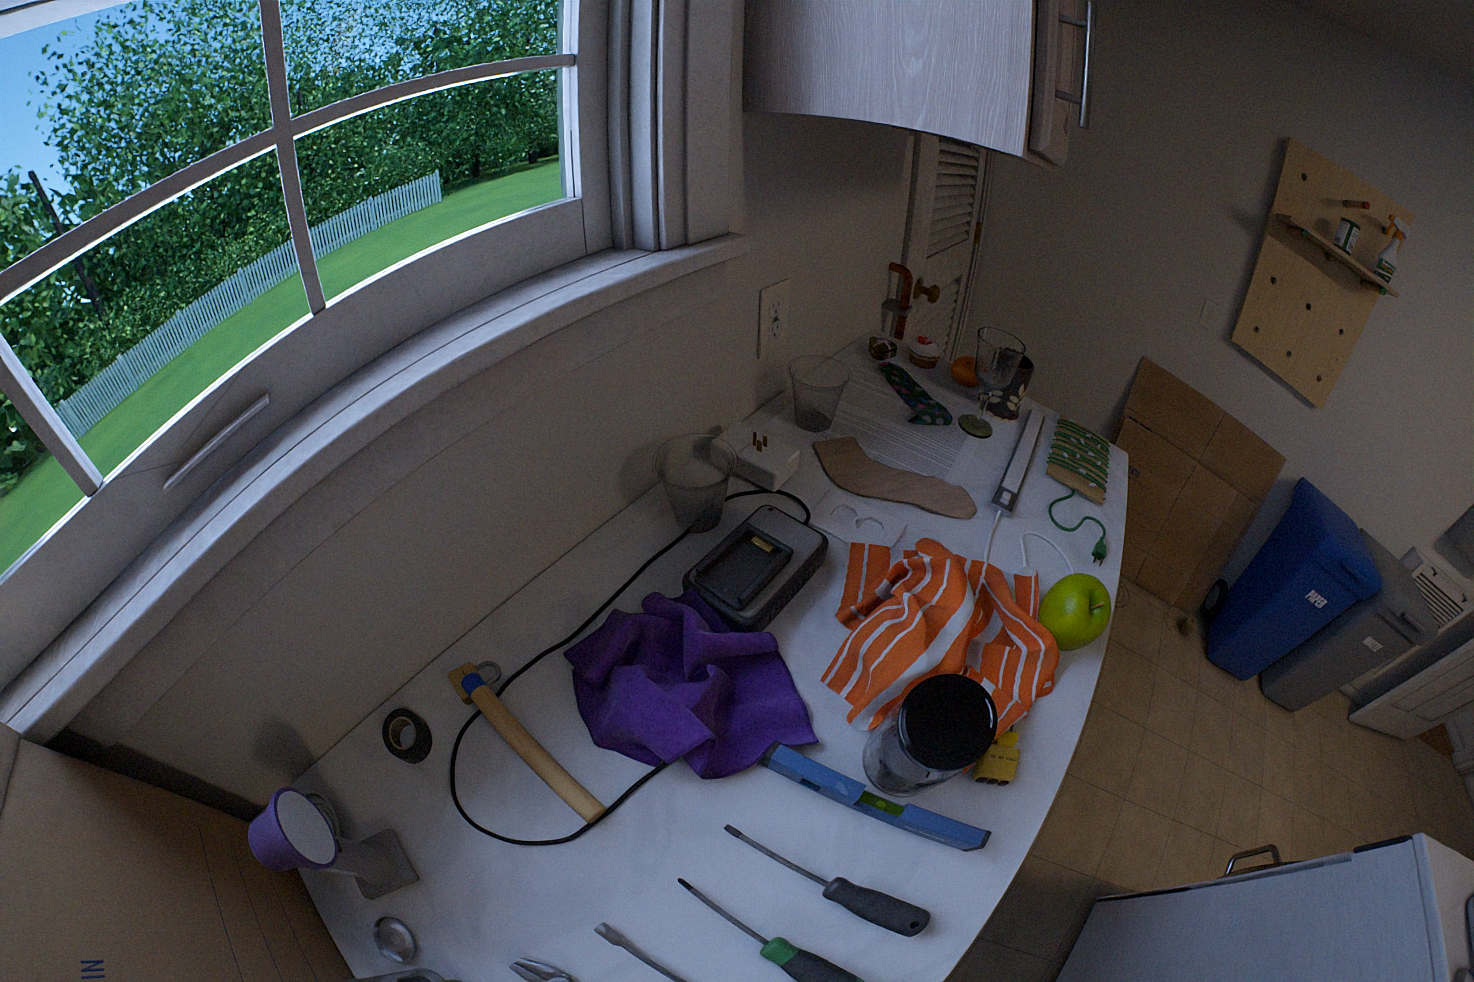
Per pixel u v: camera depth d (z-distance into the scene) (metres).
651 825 0.341
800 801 0.365
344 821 0.257
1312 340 0.645
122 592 0.104
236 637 0.208
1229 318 0.939
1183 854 0.628
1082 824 0.869
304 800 0.172
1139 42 0.589
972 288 1.653
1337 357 0.572
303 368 0.259
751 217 0.562
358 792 0.291
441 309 0.360
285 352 0.236
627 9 0.281
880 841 0.327
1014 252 1.491
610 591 0.536
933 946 0.228
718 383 0.680
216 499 0.191
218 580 0.182
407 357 0.322
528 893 0.264
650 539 0.594
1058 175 1.174
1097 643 0.462
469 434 0.395
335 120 0.174
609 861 0.307
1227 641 1.075
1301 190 0.443
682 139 0.401
